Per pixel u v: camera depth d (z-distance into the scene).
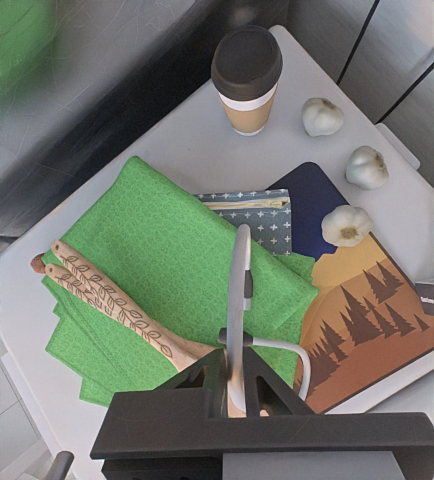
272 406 0.107
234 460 0.062
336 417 0.065
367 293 0.291
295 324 0.258
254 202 0.283
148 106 0.386
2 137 0.292
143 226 0.287
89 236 0.307
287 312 0.251
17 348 0.362
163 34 0.306
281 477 0.058
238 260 0.123
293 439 0.062
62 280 0.287
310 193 0.308
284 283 0.254
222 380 0.106
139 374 0.281
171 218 0.285
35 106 0.285
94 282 0.263
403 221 0.292
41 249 0.366
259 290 0.260
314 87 0.318
